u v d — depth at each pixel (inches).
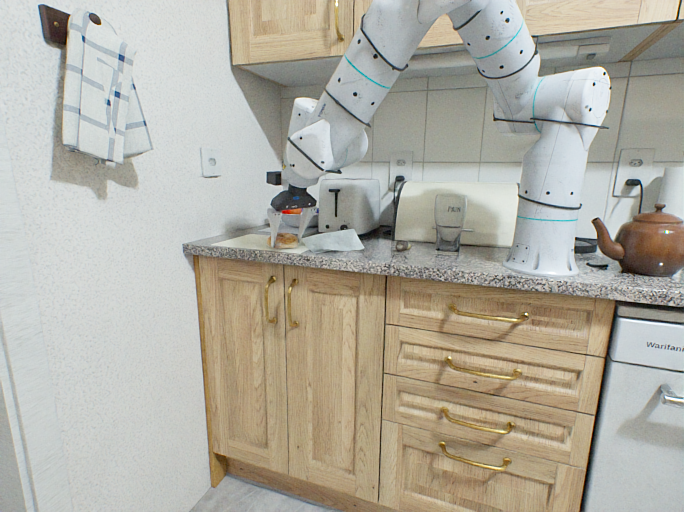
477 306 35.89
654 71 45.44
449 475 40.60
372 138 58.42
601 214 50.19
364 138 34.89
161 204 41.24
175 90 41.75
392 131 57.10
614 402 32.97
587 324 33.03
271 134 60.61
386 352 40.06
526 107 32.29
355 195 47.25
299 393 45.15
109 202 35.59
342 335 41.52
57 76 30.62
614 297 30.38
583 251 41.60
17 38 27.99
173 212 42.92
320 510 50.43
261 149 58.31
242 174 54.33
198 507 50.77
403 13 23.56
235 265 44.46
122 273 37.52
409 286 37.67
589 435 34.78
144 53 37.79
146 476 42.82
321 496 50.63
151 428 42.81
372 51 25.06
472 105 52.69
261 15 46.47
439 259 38.23
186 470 48.90
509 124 34.16
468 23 26.88
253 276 43.91
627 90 46.64
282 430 47.24
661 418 32.01
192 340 47.67
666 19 33.97
